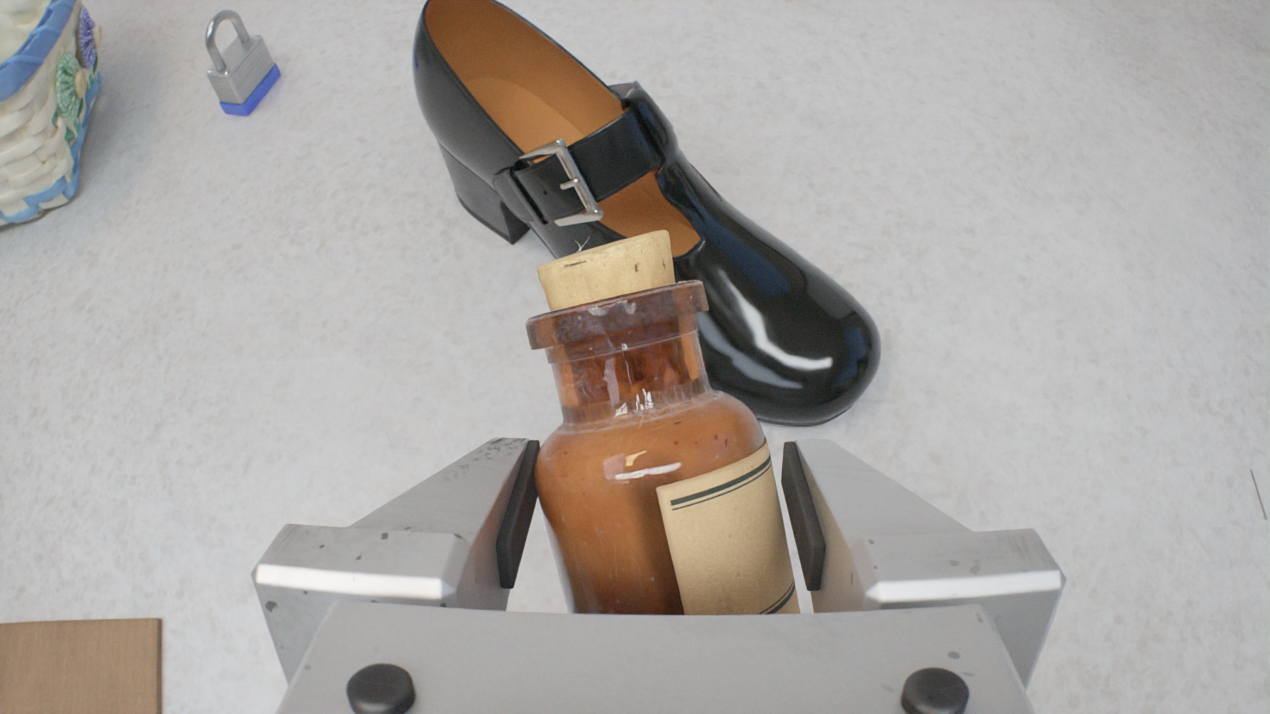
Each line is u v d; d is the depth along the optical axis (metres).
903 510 0.107
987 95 0.439
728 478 0.117
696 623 0.074
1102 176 0.406
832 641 0.070
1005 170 0.408
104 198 0.434
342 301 0.382
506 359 0.362
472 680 0.066
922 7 0.483
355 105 0.453
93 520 0.327
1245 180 0.407
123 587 0.311
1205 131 0.428
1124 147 0.418
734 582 0.117
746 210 0.398
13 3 0.428
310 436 0.346
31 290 0.401
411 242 0.397
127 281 0.398
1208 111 0.438
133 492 0.334
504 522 0.116
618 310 0.117
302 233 0.405
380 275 0.388
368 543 0.090
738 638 0.071
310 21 0.504
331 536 0.091
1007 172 0.408
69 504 0.331
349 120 0.446
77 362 0.373
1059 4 0.492
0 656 0.289
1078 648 0.283
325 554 0.088
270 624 0.086
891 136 0.421
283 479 0.336
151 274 0.399
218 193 0.425
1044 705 0.273
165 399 0.359
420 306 0.378
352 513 0.328
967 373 0.348
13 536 0.323
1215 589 0.288
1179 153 0.417
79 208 0.432
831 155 0.415
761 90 0.442
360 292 0.384
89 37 0.420
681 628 0.073
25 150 0.373
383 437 0.345
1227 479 0.312
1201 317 0.357
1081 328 0.357
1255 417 0.327
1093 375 0.344
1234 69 0.463
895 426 0.337
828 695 0.064
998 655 0.066
